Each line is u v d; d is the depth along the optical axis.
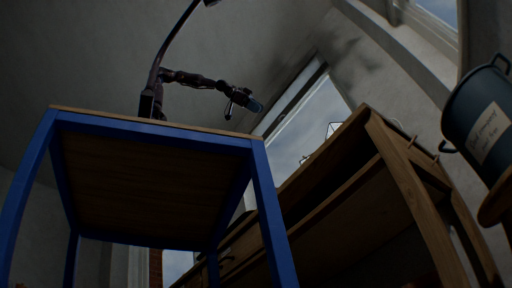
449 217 0.920
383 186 0.764
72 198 0.761
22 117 2.166
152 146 0.687
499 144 0.388
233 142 0.693
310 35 2.201
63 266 2.382
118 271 1.948
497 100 0.406
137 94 2.324
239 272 1.001
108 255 2.217
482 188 0.833
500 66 0.572
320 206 0.788
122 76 2.178
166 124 0.655
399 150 0.648
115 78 2.175
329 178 0.914
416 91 1.239
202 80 1.215
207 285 1.125
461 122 0.479
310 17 2.115
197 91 2.420
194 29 2.040
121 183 0.758
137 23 1.907
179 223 0.928
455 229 0.879
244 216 1.091
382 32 1.389
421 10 1.239
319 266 1.092
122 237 0.912
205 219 0.932
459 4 0.604
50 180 2.803
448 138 0.559
